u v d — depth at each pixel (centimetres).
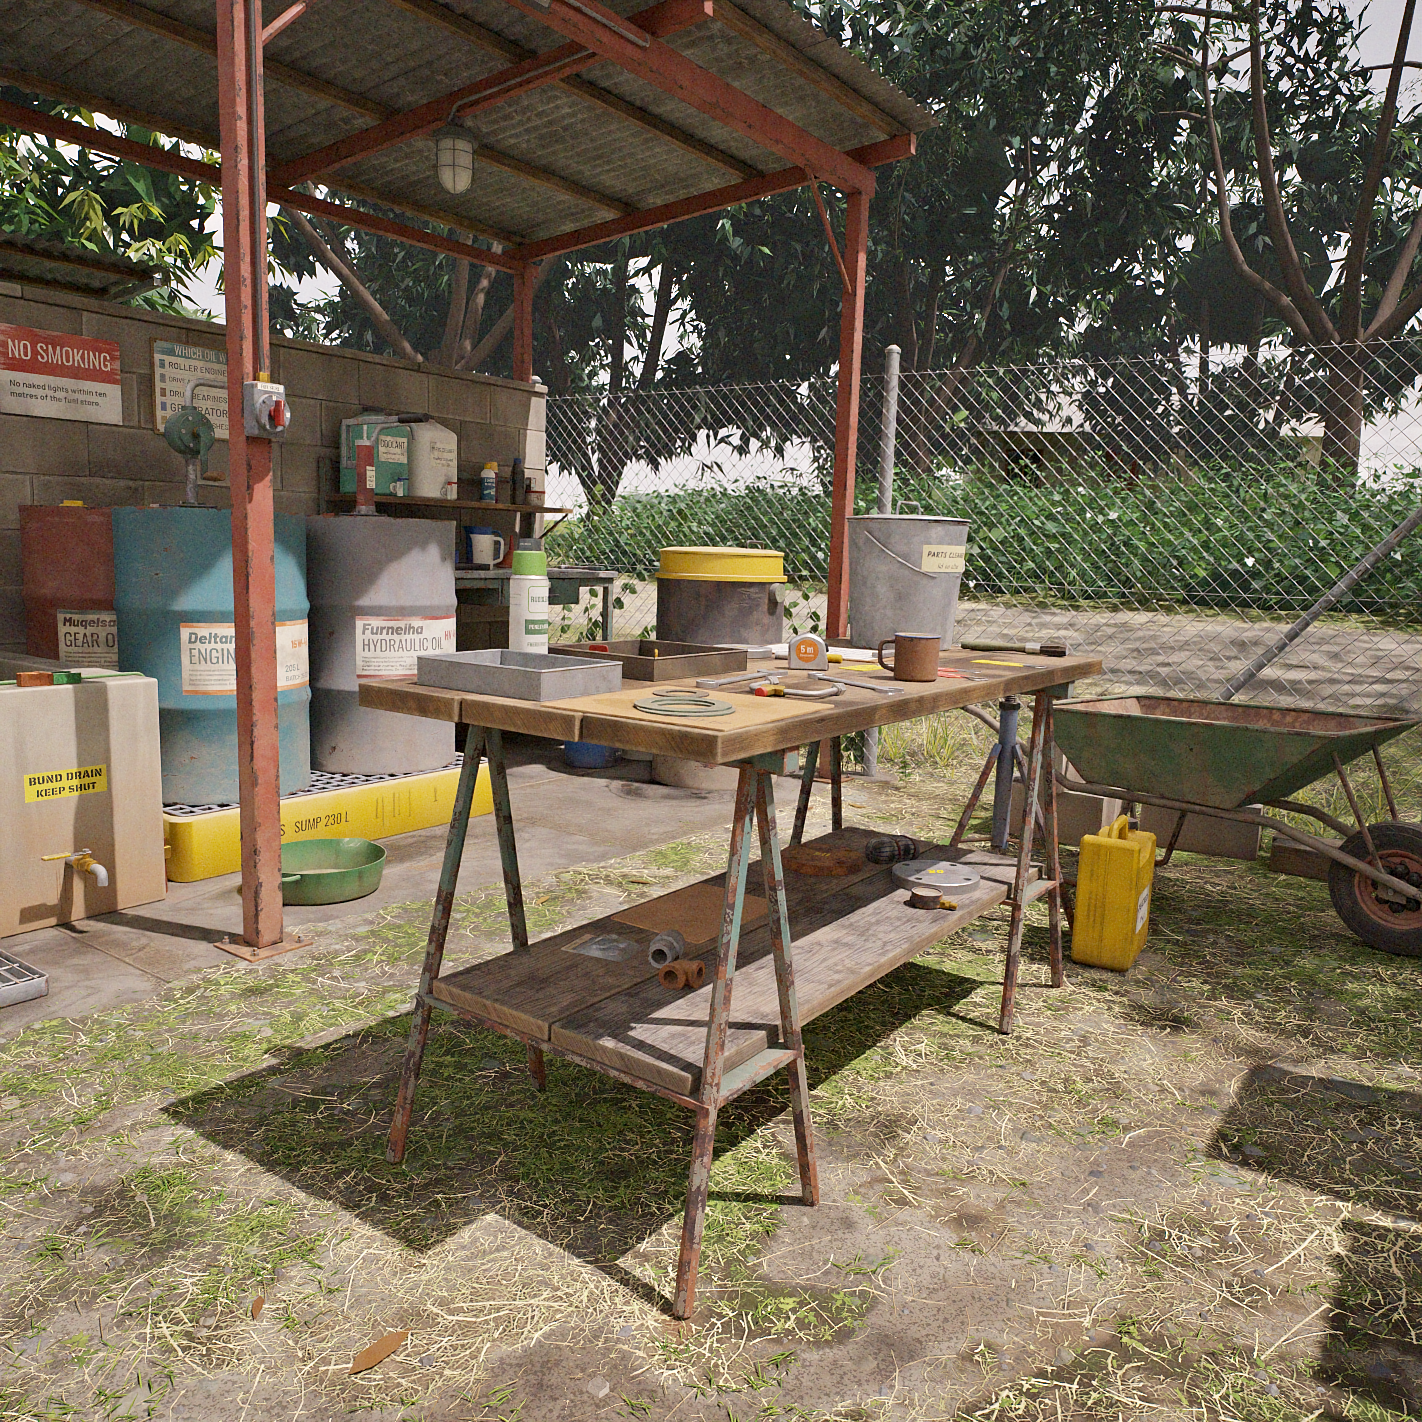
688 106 434.0
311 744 391.7
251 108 246.9
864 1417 134.0
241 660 266.0
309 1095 206.4
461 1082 213.3
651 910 220.2
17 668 329.6
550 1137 194.6
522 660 183.7
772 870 159.6
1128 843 276.3
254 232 250.8
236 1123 195.8
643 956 196.3
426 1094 208.2
